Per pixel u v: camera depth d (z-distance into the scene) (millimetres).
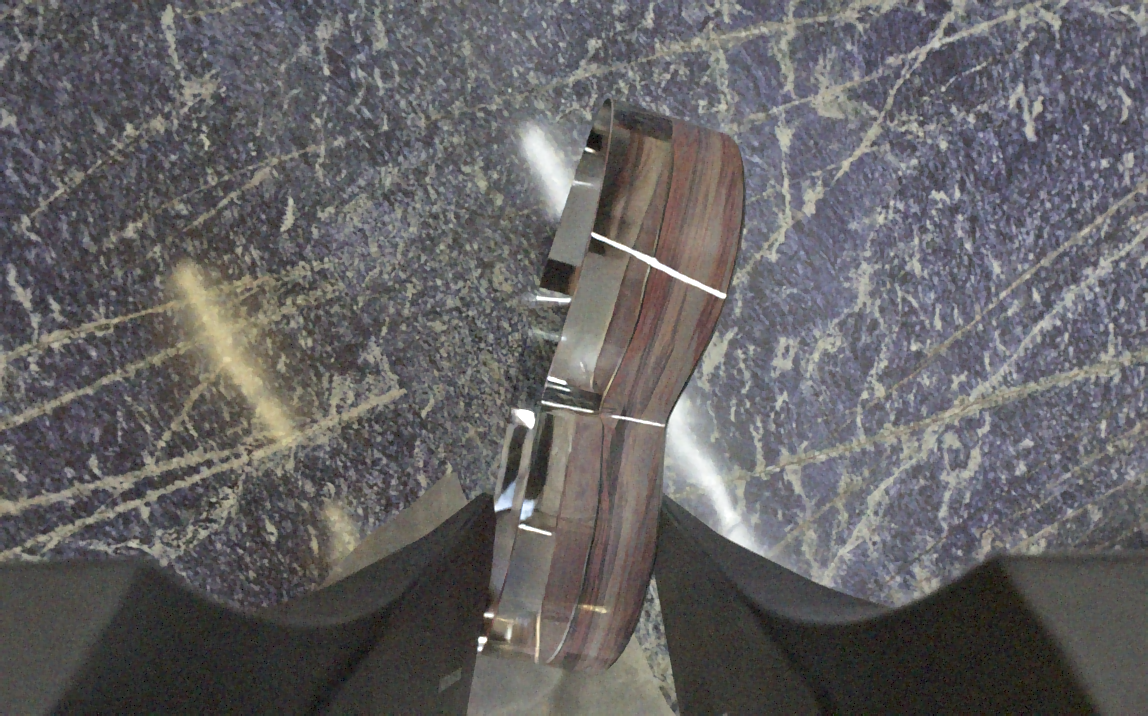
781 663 62
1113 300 295
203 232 241
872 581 299
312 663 52
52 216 234
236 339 248
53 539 249
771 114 263
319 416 256
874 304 280
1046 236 286
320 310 250
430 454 264
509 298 259
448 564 97
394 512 265
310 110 240
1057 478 305
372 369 256
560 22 247
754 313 274
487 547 133
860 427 288
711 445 279
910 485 295
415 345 257
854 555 296
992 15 269
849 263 276
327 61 238
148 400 247
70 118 230
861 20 262
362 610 68
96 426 246
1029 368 294
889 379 286
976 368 291
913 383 288
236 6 232
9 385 240
